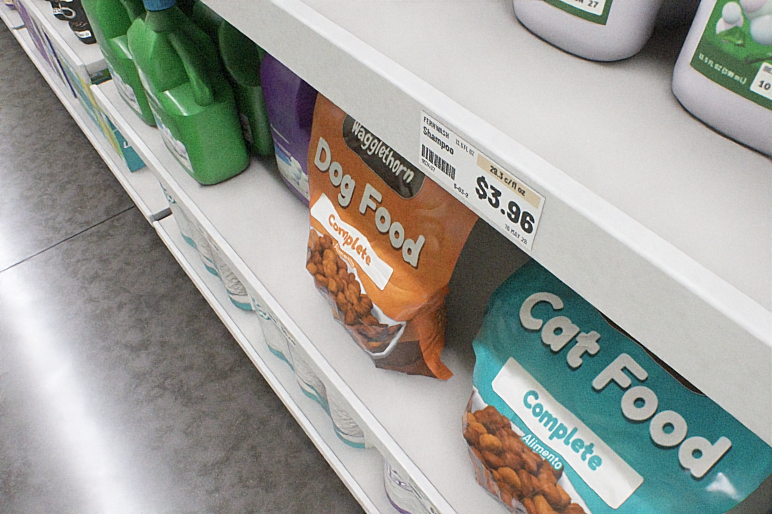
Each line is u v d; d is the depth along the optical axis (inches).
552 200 8.21
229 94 31.21
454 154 9.53
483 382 18.92
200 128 30.95
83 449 43.88
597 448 16.30
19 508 40.95
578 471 16.69
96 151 67.36
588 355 17.05
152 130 37.99
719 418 15.65
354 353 26.84
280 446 44.02
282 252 30.91
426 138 9.95
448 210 18.22
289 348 36.96
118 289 54.00
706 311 6.97
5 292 53.85
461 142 9.21
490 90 9.97
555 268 8.93
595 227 7.79
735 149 8.91
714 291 6.92
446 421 24.61
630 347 16.97
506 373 18.06
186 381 47.68
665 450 15.43
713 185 8.37
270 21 12.51
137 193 55.43
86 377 47.95
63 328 51.17
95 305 52.80
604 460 16.16
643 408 16.06
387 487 34.69
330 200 23.06
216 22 30.67
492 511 22.17
